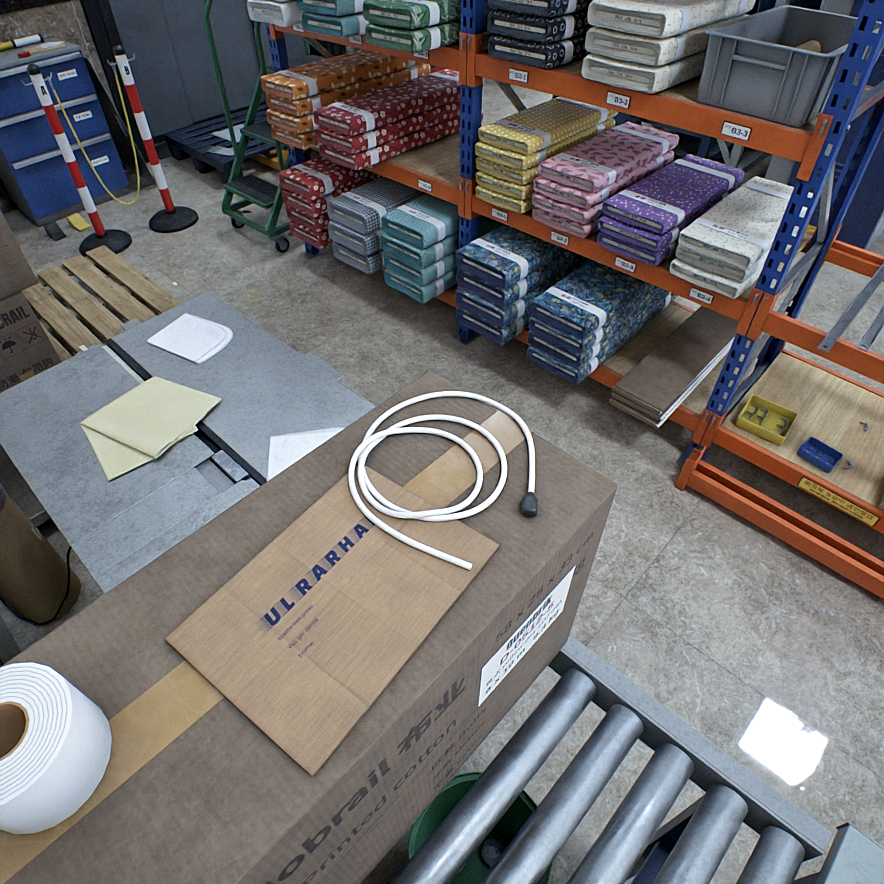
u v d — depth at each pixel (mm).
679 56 1464
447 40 1823
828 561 1718
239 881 366
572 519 558
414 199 2523
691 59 1532
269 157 3824
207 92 4388
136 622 488
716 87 1398
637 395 1894
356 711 434
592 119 2003
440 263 2355
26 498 1868
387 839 626
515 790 718
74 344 2380
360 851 564
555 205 1867
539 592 564
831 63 1237
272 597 500
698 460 1905
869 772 1367
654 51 1420
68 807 380
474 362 2461
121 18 3696
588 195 1766
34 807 356
